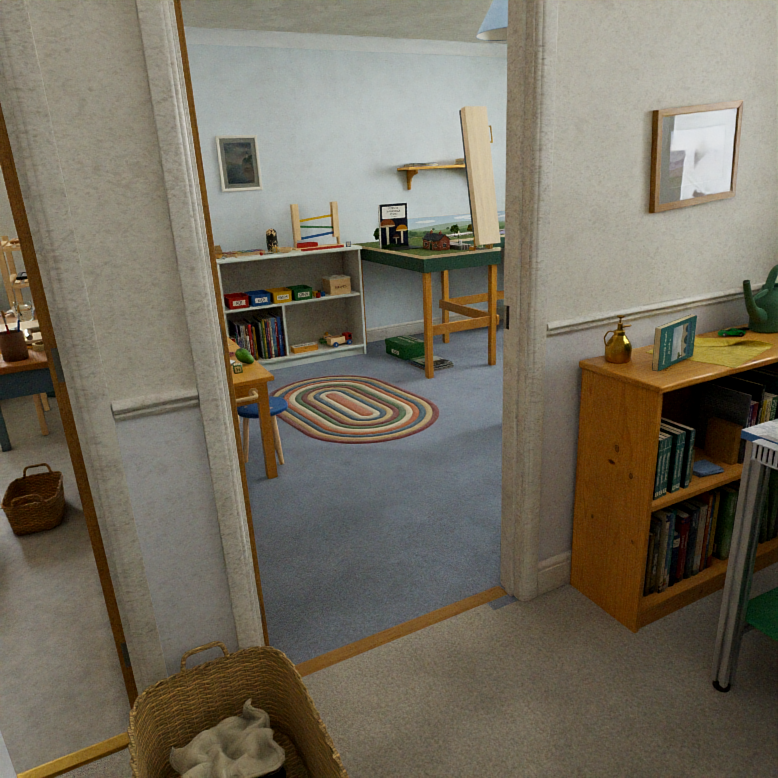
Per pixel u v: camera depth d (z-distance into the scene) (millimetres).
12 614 2090
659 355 1676
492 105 5278
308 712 1382
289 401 3990
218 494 1425
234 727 1463
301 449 3265
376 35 4550
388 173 5017
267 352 4652
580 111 1614
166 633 1480
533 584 2014
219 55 4227
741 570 1507
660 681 1682
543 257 1667
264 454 2934
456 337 5353
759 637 1818
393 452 3172
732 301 2112
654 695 1639
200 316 1296
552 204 1655
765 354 1795
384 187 5034
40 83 1066
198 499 1425
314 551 2357
